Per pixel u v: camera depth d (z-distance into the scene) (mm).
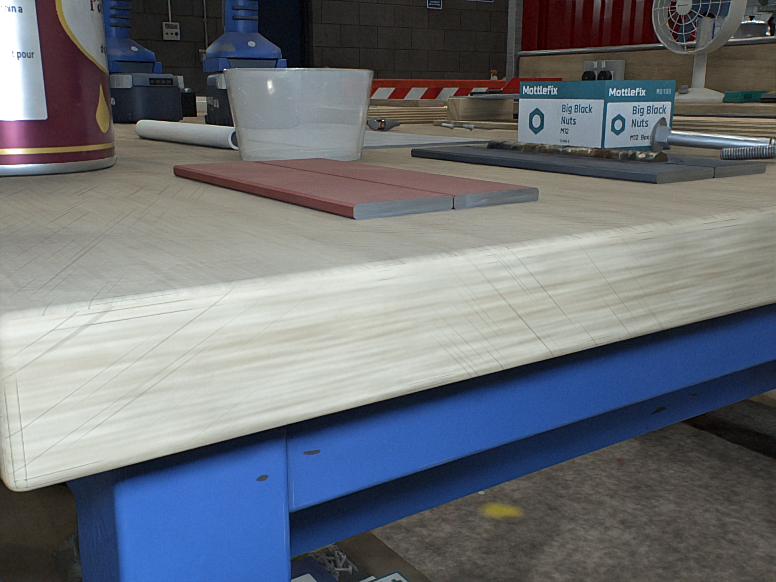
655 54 2691
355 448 256
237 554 233
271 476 234
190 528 223
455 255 207
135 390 164
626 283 245
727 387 643
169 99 963
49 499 1476
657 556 1694
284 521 240
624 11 5792
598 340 243
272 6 8080
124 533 213
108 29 965
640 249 245
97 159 405
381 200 265
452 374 212
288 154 513
